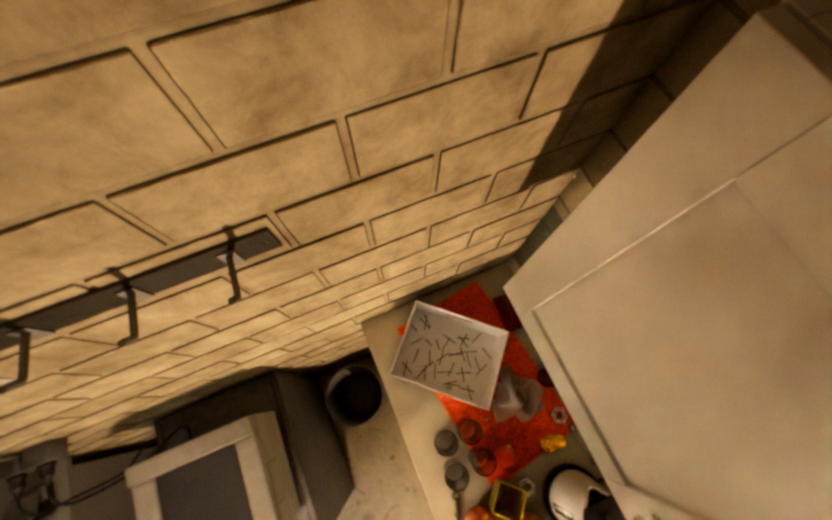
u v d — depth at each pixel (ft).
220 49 0.883
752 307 0.895
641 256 1.180
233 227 1.562
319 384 6.677
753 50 0.680
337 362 6.376
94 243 1.301
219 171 1.231
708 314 1.023
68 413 2.900
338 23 0.944
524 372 4.008
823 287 0.740
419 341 4.105
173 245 1.519
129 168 1.080
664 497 1.593
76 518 4.016
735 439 1.101
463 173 1.968
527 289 2.068
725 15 1.464
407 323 3.791
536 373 4.005
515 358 4.059
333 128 1.267
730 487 1.196
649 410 1.455
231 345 3.025
